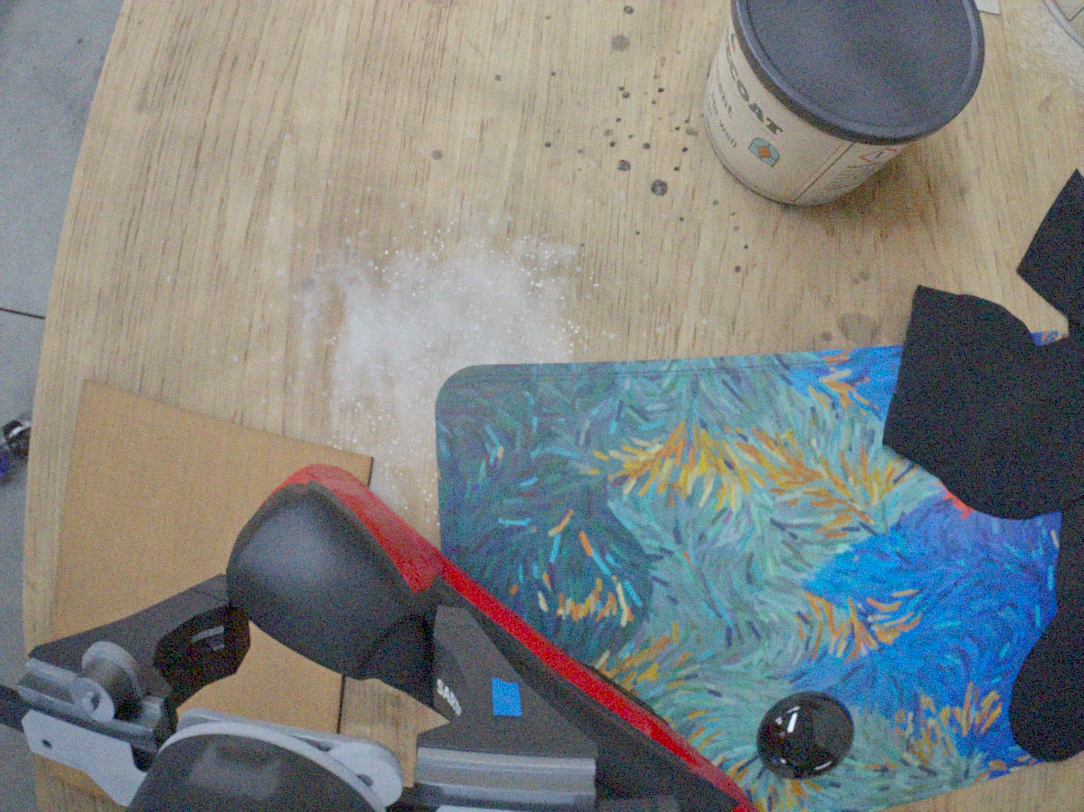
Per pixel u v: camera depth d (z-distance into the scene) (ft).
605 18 1.704
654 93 1.666
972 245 1.665
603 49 1.681
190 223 1.442
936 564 1.437
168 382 1.343
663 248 1.567
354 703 1.217
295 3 1.616
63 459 1.255
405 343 1.441
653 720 1.112
